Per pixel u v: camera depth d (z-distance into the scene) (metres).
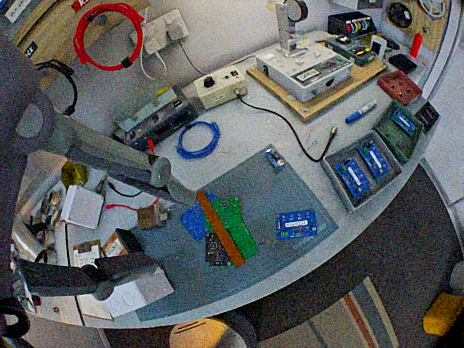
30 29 0.105
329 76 0.310
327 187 0.267
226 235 0.275
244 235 0.272
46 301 0.279
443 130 0.459
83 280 0.051
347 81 0.339
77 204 0.329
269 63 0.381
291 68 0.351
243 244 0.264
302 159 0.308
